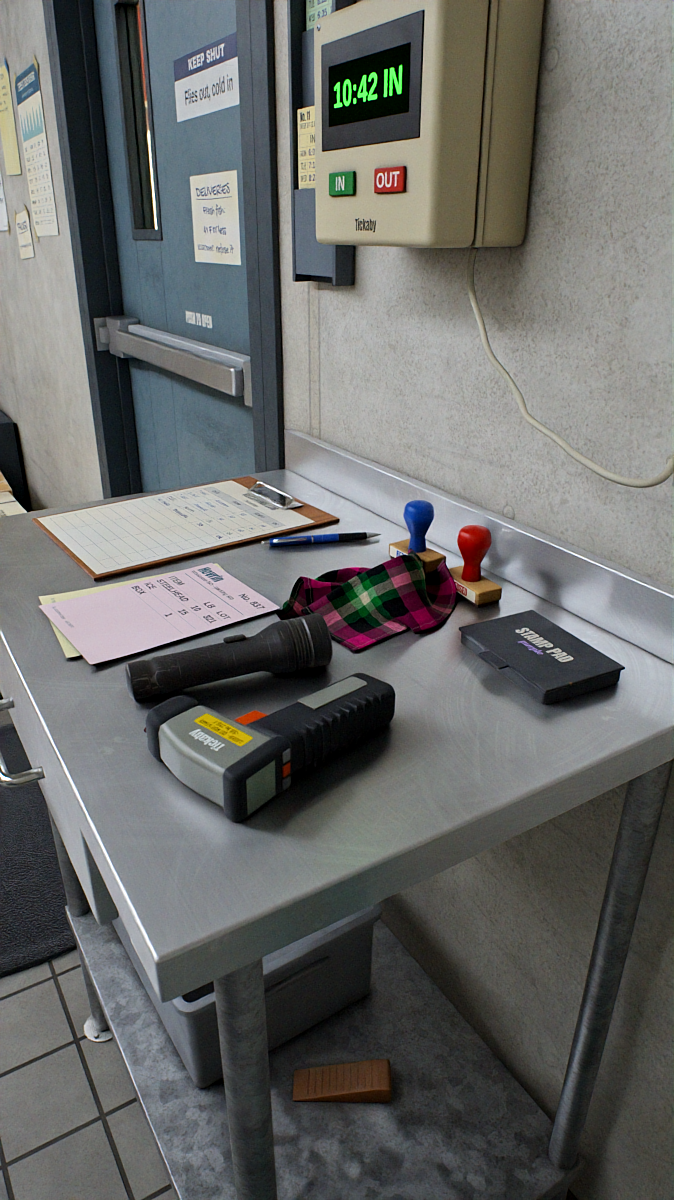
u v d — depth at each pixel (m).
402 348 0.921
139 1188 1.154
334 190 0.763
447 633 0.721
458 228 0.676
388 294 0.920
